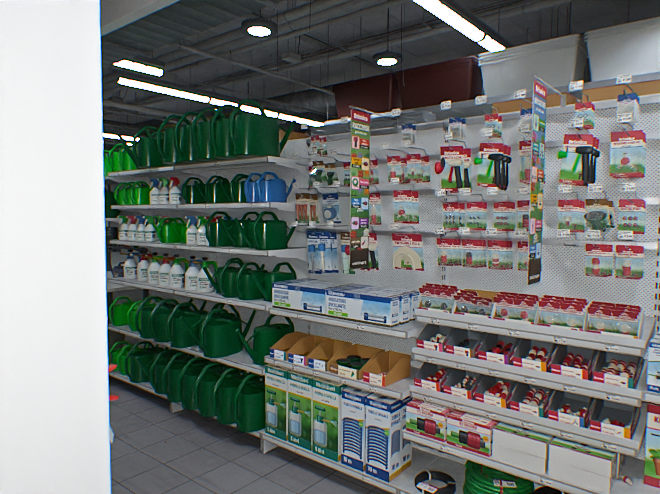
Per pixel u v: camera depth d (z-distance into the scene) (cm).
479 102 248.4
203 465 319.4
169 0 348.5
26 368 93.7
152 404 421.8
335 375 293.6
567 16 700.1
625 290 236.2
